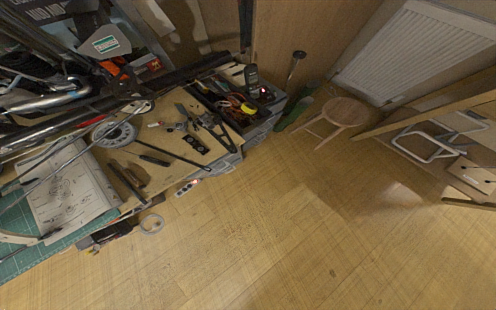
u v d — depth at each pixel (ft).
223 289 2.672
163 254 2.876
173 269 2.783
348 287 2.698
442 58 2.596
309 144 3.867
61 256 2.850
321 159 3.699
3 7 1.011
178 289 2.667
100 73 1.113
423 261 2.866
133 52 1.494
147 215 3.152
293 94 3.993
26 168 1.158
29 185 1.106
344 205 3.266
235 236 3.010
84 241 2.233
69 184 1.073
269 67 2.112
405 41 2.756
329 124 4.121
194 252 2.893
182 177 1.168
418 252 2.925
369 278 2.753
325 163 3.658
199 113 1.412
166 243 2.952
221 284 2.700
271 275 2.759
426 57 2.725
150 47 1.157
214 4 1.514
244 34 1.502
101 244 2.365
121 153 1.240
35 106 0.996
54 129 0.559
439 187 3.444
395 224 3.124
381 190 3.405
